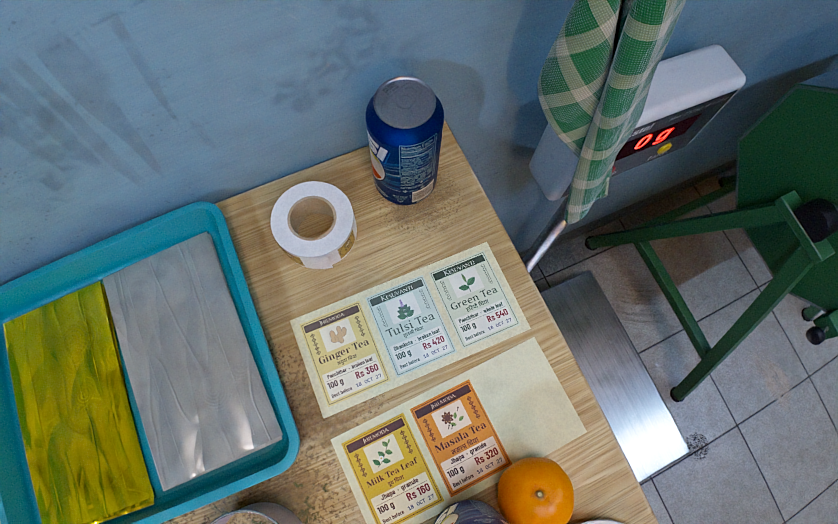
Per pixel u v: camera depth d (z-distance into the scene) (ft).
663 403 3.647
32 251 1.296
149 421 1.252
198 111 1.133
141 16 0.842
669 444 3.545
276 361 1.333
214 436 1.245
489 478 1.236
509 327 1.365
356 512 1.209
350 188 1.513
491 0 1.210
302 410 1.291
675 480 3.756
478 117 1.730
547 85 1.271
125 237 1.327
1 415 1.209
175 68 0.989
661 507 3.687
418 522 1.199
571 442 1.271
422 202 1.500
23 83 0.835
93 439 1.227
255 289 1.401
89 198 1.223
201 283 1.383
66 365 1.292
